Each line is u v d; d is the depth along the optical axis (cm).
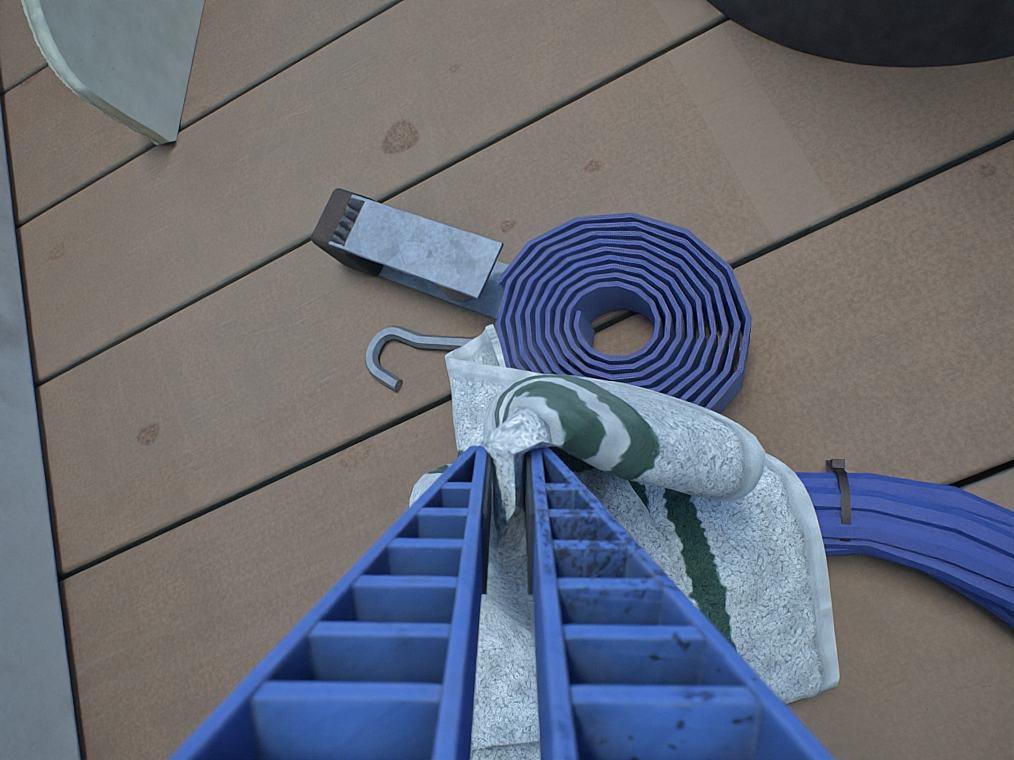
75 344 47.1
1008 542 25.0
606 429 17.0
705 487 19.8
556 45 41.4
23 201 52.4
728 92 37.4
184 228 46.7
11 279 48.6
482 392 33.4
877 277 32.8
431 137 42.5
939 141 33.5
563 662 8.5
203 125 48.6
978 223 32.1
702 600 27.0
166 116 48.0
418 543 11.5
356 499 38.0
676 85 38.4
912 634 28.9
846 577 30.2
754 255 35.3
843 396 32.0
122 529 42.2
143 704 38.9
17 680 37.1
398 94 44.1
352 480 38.4
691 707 7.9
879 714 28.6
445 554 11.5
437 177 41.6
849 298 32.9
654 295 31.9
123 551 43.0
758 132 36.3
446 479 14.1
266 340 42.4
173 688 38.5
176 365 44.1
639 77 39.2
